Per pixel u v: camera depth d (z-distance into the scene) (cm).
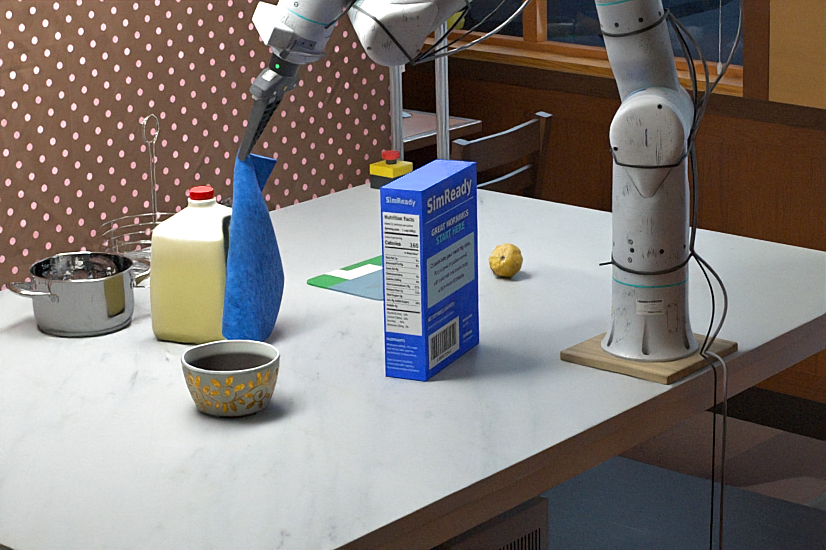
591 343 331.9
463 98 558.3
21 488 280.1
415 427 300.7
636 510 403.0
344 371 326.1
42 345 342.5
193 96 404.7
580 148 534.5
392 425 301.7
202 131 408.3
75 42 378.7
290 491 277.6
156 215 381.3
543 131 481.3
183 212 339.4
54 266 358.2
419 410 307.7
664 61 319.7
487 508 284.3
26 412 310.3
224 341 315.5
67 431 301.9
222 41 408.2
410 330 319.0
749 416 515.7
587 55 536.7
